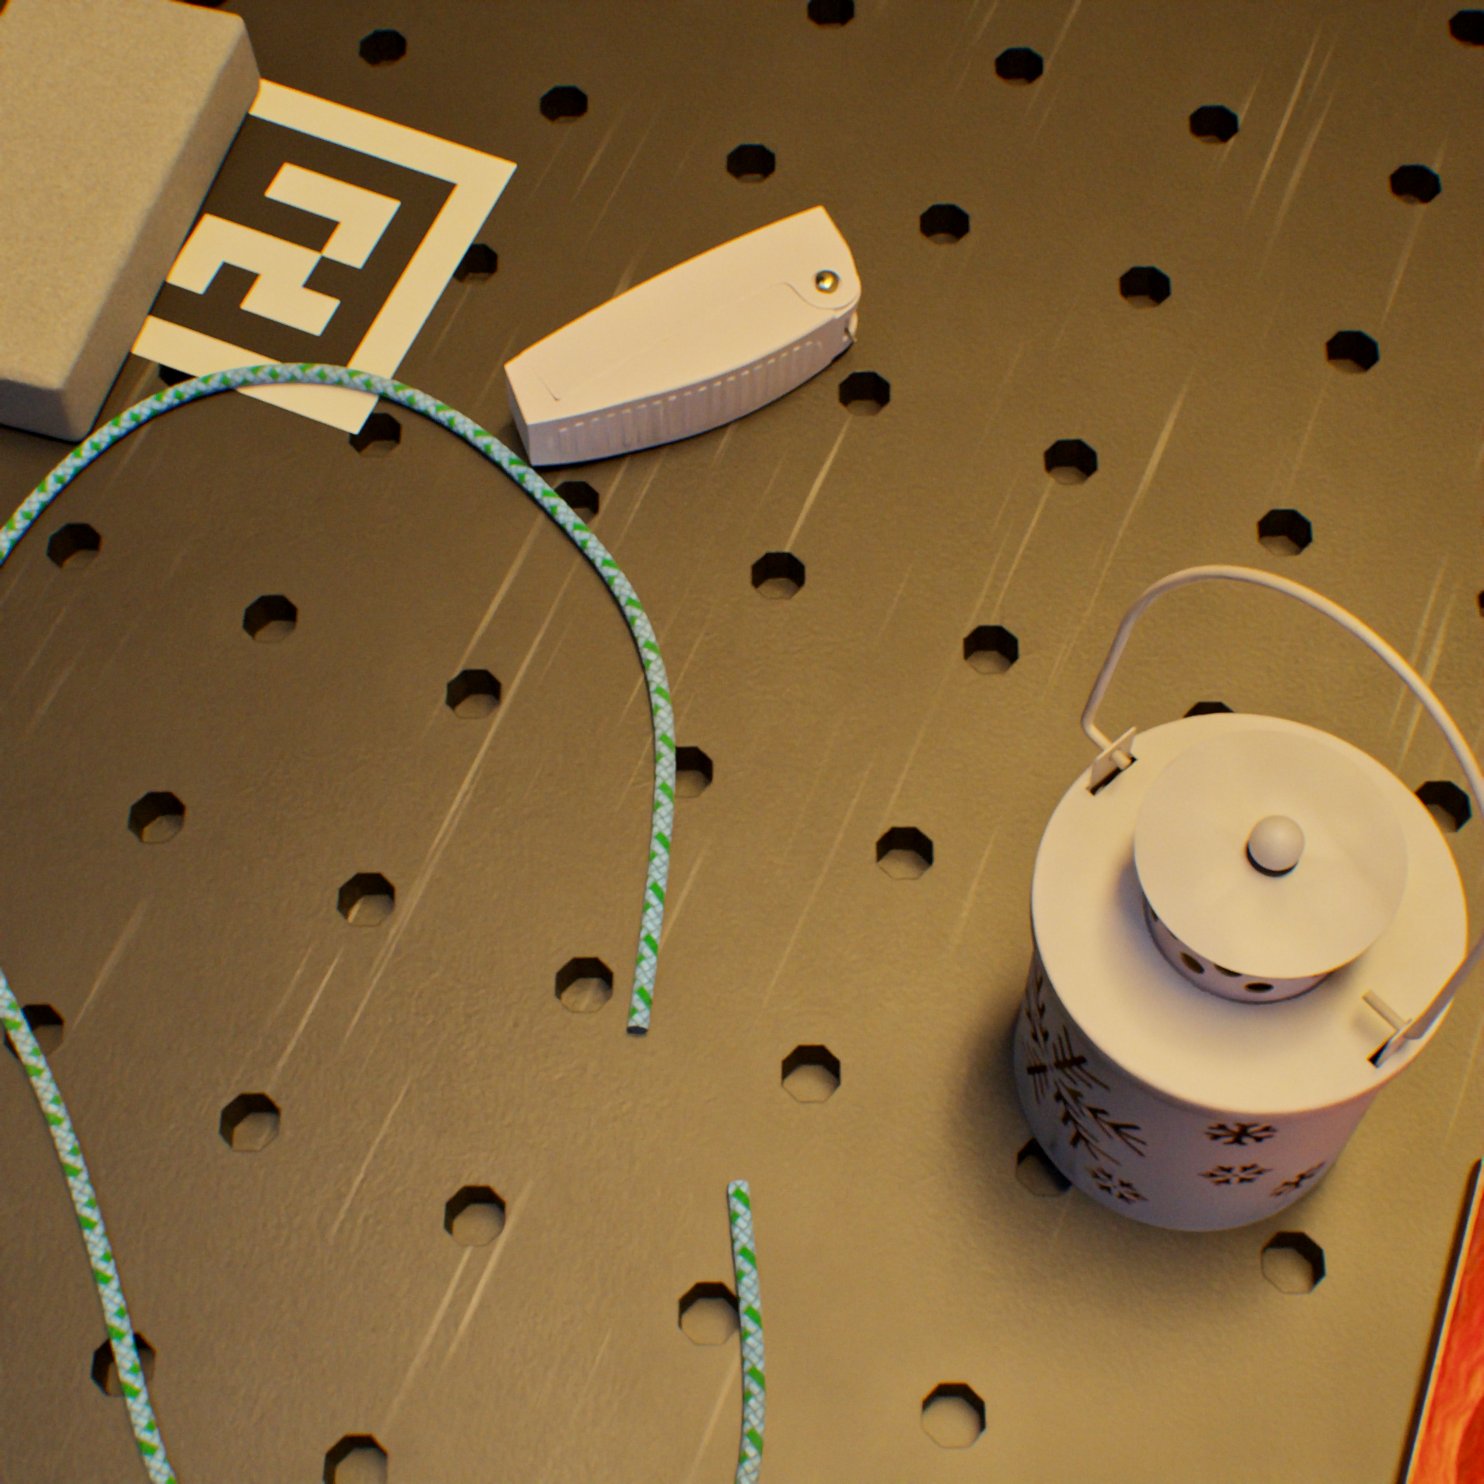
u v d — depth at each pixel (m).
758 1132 0.498
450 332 0.589
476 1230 0.503
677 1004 0.511
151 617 0.557
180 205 0.594
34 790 0.538
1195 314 0.585
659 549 0.560
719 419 0.571
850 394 0.588
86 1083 0.508
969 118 0.613
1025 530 0.559
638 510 0.565
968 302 0.588
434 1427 0.474
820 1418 0.473
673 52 0.626
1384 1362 0.474
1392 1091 0.498
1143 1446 0.468
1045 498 0.563
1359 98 0.612
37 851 0.531
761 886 0.522
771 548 0.559
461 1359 0.480
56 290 0.567
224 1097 0.505
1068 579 0.553
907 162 0.608
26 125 0.589
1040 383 0.577
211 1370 0.480
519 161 0.612
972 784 0.531
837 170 0.607
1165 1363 0.475
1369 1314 0.478
